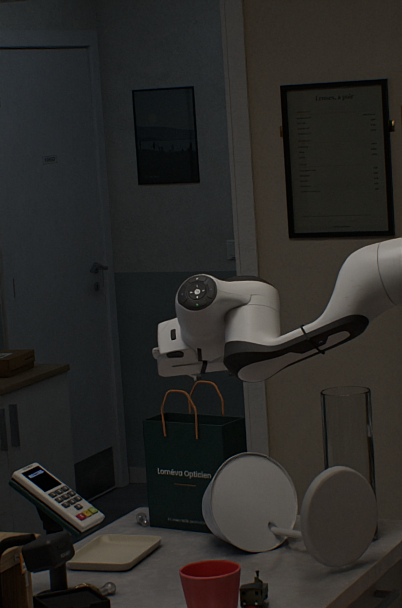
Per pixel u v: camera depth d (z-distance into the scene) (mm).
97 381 7801
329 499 3159
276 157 4976
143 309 7919
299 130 4930
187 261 7790
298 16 4885
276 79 4940
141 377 7975
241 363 2876
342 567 3219
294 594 3070
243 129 4993
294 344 2849
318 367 5017
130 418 8031
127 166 7846
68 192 7560
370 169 4858
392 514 4988
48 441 6658
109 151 7873
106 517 7448
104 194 7828
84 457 7685
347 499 3187
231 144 5016
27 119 7237
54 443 6701
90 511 3106
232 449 3502
